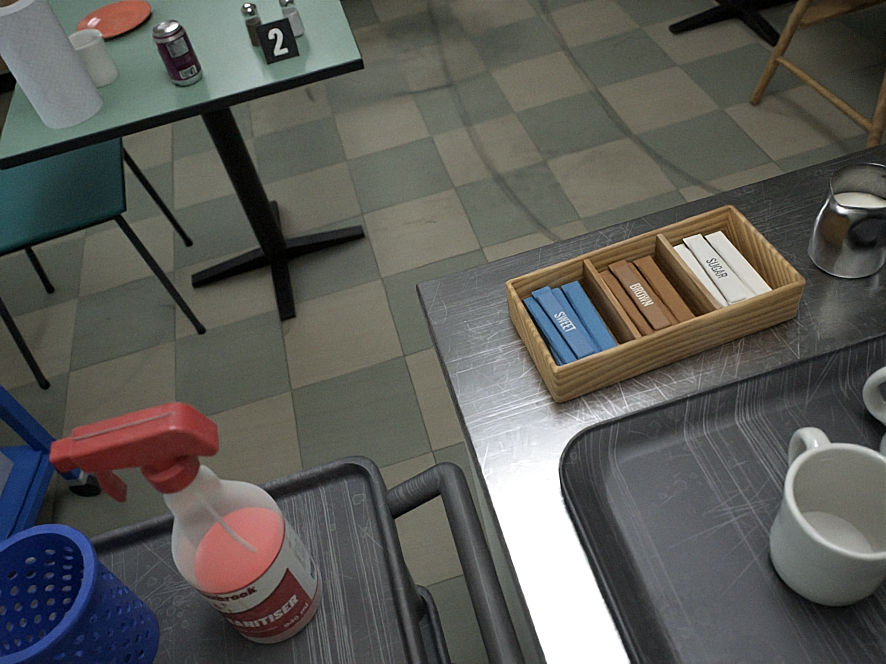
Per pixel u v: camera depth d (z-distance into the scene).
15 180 1.928
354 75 2.928
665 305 0.711
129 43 1.698
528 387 0.705
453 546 1.572
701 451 0.630
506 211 2.253
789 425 0.633
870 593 0.517
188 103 1.475
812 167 0.845
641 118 2.456
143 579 0.724
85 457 0.470
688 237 0.757
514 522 0.617
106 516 1.755
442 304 0.793
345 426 1.819
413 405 1.829
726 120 2.379
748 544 0.572
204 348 2.068
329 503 0.747
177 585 0.714
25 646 0.636
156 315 2.188
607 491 0.619
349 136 2.651
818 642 0.520
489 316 0.772
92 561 0.585
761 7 2.767
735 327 0.688
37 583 0.644
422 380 1.877
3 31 1.335
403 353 1.947
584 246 0.818
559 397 0.679
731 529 0.582
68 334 2.192
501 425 0.681
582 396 0.689
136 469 1.831
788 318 0.705
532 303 0.736
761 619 0.535
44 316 2.262
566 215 2.200
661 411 0.646
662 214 0.832
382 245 2.238
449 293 0.802
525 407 0.690
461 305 0.788
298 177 2.534
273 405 1.897
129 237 1.846
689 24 2.740
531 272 0.734
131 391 2.004
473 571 0.639
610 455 0.637
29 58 1.376
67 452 0.472
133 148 2.823
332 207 2.397
